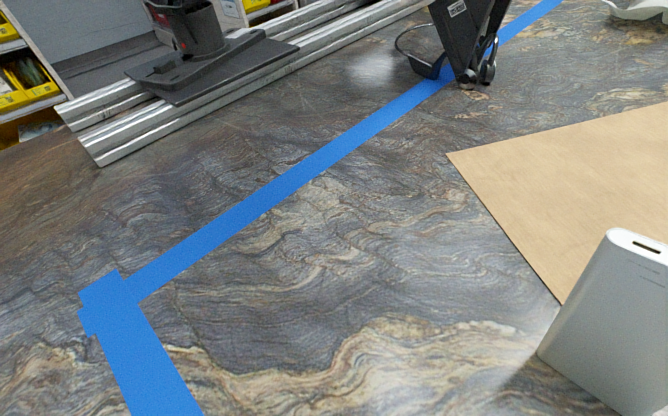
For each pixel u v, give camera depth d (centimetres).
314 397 18.5
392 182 30.0
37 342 23.6
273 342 21.1
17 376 22.0
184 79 42.8
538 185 27.0
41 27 349.2
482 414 16.8
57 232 31.8
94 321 24.1
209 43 45.6
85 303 25.3
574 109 33.9
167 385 20.1
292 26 62.2
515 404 16.9
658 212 23.5
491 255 23.3
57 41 360.8
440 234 25.2
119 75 341.4
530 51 44.3
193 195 32.9
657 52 39.2
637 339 13.2
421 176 30.1
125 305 24.7
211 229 29.1
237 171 34.6
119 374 21.0
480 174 29.0
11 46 170.8
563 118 33.1
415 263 23.7
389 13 59.2
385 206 28.1
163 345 22.0
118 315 24.1
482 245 24.0
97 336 23.2
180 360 21.1
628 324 13.1
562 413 16.4
